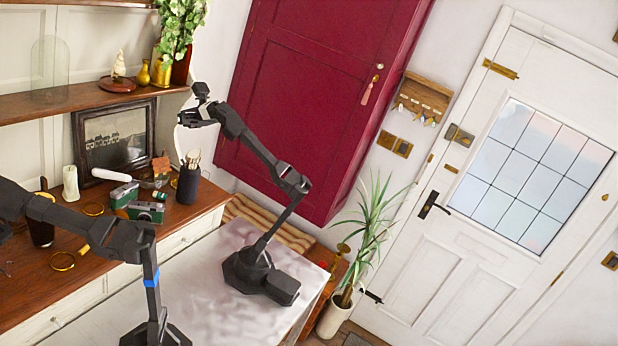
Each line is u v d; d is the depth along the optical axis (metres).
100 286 0.963
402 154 1.843
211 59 1.583
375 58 1.454
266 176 1.894
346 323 2.324
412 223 1.943
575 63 1.376
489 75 1.555
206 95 1.130
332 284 1.955
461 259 1.868
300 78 1.639
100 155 1.188
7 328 0.681
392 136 1.841
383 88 1.488
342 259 2.170
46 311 0.801
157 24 1.180
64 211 0.664
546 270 1.683
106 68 1.085
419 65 1.680
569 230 1.580
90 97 0.957
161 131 1.422
